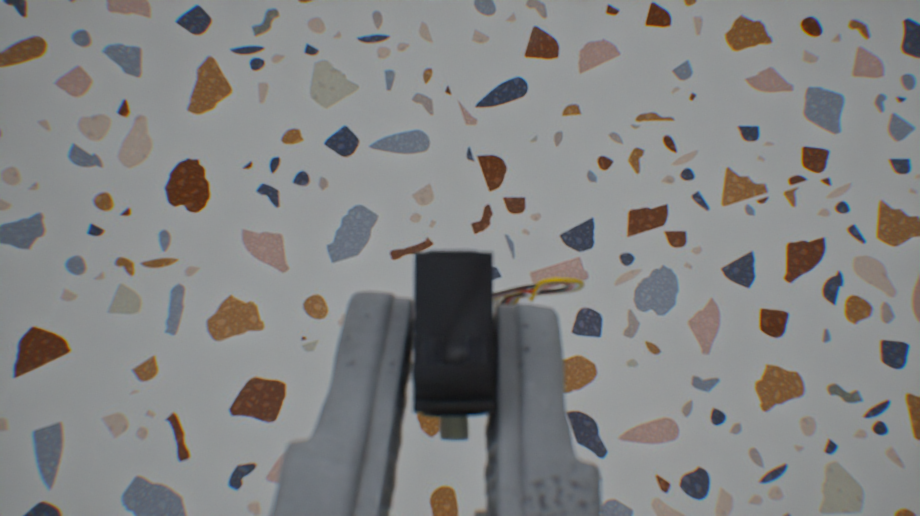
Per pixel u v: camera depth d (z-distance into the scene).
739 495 0.335
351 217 0.344
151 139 0.343
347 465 0.092
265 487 0.316
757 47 0.383
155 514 0.310
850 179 0.373
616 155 0.363
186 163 0.342
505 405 0.104
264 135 0.348
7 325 0.320
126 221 0.334
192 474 0.315
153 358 0.323
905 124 0.382
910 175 0.377
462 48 0.367
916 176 0.377
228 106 0.350
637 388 0.340
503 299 0.161
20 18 0.349
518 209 0.353
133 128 0.343
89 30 0.351
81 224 0.332
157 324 0.326
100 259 0.329
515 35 0.372
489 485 0.099
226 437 0.319
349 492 0.089
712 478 0.335
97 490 0.310
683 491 0.333
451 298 0.103
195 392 0.322
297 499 0.088
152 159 0.341
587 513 0.089
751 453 0.339
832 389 0.349
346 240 0.342
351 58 0.361
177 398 0.320
